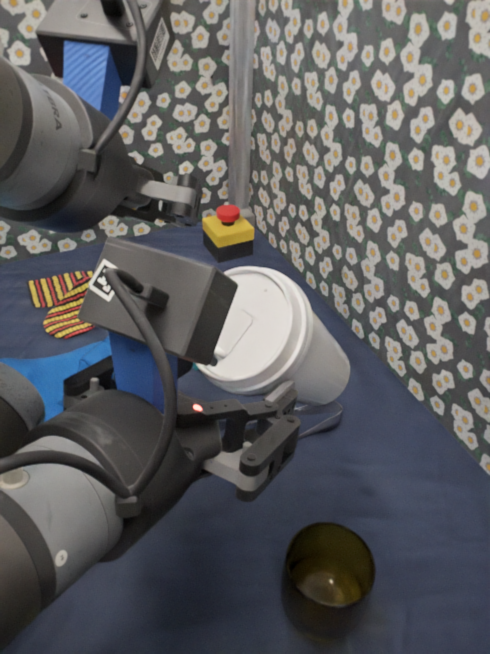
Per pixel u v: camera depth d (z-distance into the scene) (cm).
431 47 56.8
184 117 94.2
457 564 57.4
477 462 67.1
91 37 31.8
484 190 55.5
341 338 83.5
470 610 53.9
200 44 88.3
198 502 61.9
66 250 99.2
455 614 53.6
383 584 55.6
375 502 62.6
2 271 93.9
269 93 88.8
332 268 85.5
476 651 51.2
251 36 88.1
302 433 67.3
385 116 65.8
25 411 32.7
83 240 99.5
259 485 30.4
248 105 94.8
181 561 56.8
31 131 24.2
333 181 79.1
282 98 85.6
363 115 69.3
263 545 58.3
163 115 92.4
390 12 60.7
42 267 95.1
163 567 56.2
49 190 27.5
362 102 68.8
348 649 51.0
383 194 69.9
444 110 57.5
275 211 97.7
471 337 62.6
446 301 64.7
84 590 54.3
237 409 33.2
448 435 70.1
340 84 71.8
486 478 65.4
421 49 58.1
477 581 56.1
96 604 53.3
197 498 62.3
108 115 33.7
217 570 56.2
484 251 57.6
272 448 30.9
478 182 56.0
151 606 53.3
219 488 63.4
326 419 71.5
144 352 27.7
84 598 53.7
